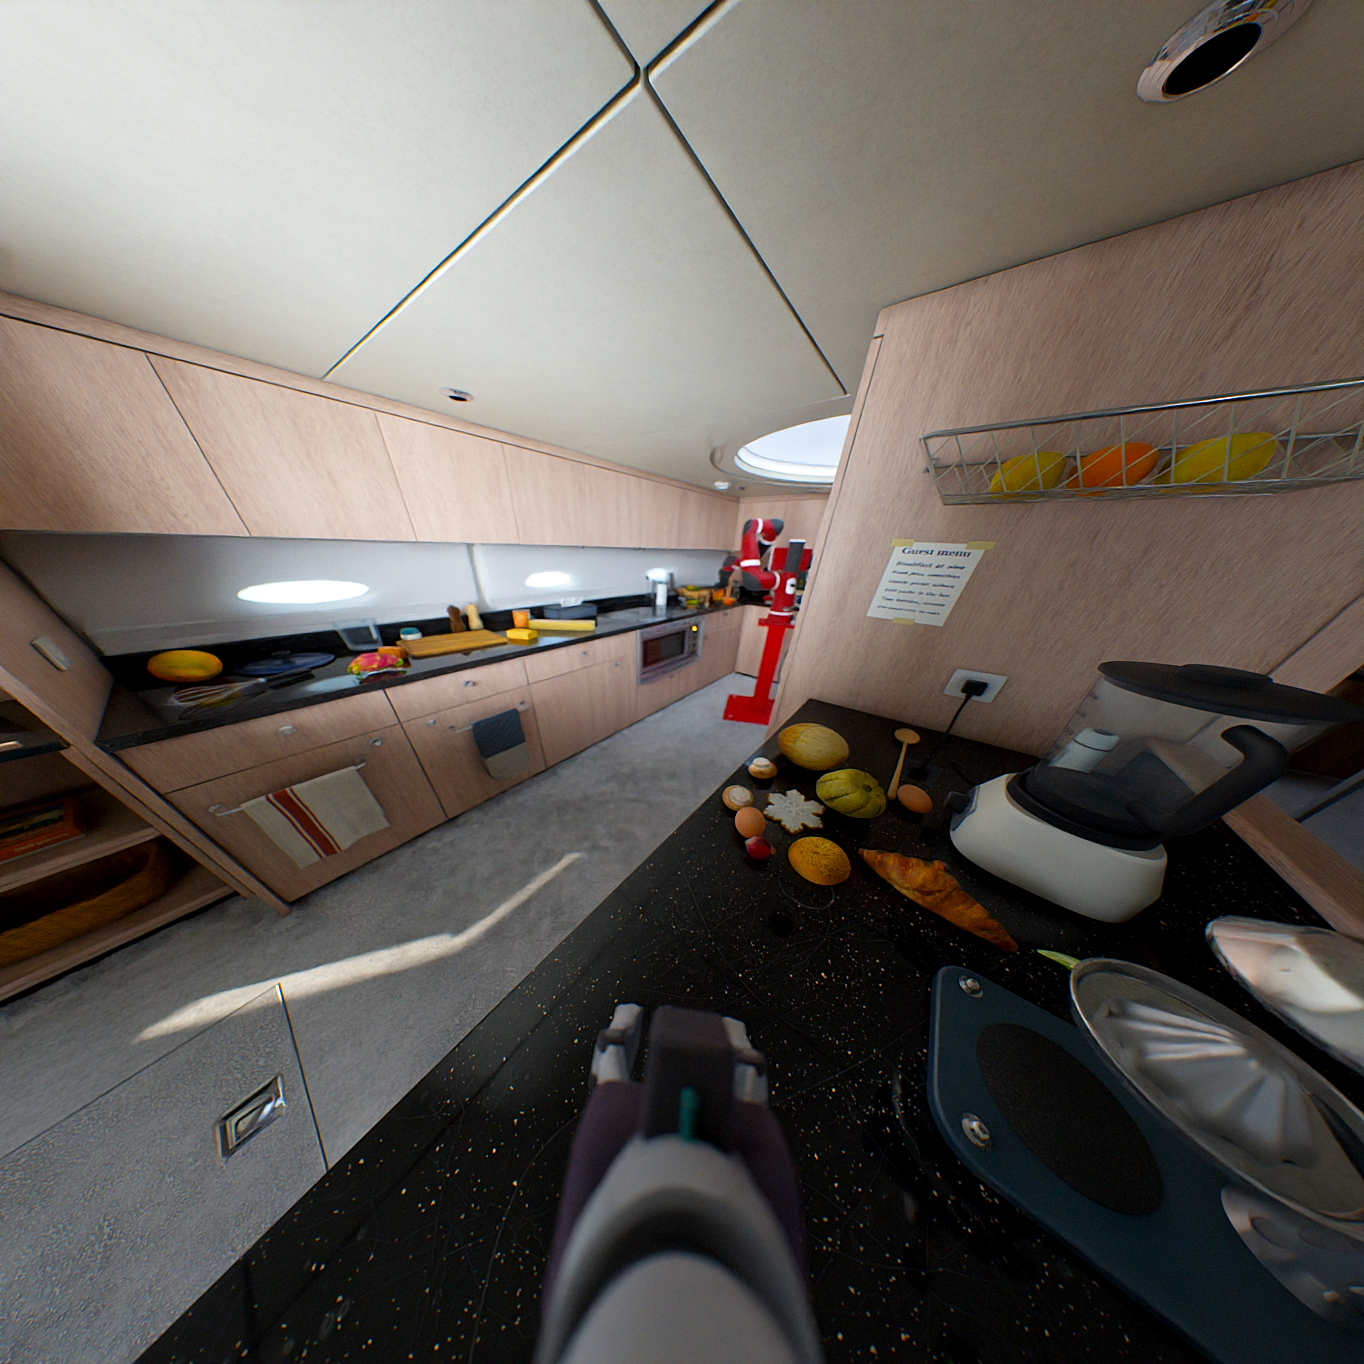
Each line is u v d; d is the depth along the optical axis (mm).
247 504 916
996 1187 220
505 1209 213
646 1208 64
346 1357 173
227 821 865
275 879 990
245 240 497
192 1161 629
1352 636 462
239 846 901
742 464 1816
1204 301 430
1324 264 384
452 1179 222
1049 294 491
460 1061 272
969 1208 218
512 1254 199
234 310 654
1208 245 415
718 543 2778
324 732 950
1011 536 613
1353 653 467
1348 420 410
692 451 1503
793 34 282
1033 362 523
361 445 1038
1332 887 332
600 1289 61
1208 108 320
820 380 848
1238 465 380
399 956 946
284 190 424
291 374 893
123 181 419
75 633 913
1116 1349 180
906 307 574
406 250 506
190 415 806
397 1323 181
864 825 523
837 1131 245
